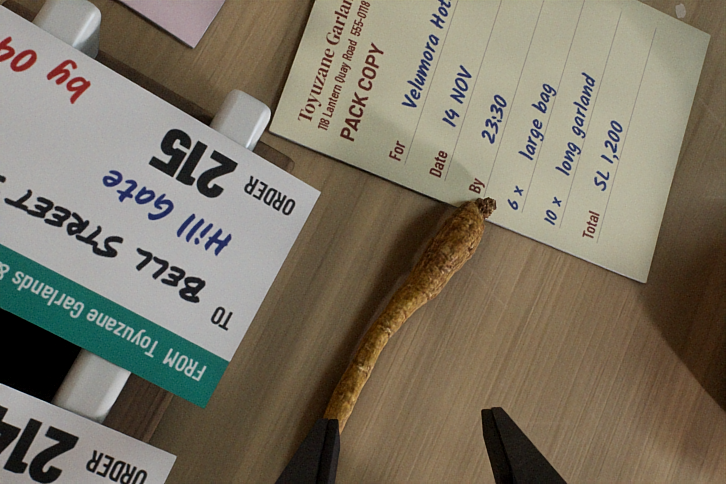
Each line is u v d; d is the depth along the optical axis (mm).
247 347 255
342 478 258
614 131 298
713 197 309
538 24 295
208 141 215
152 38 258
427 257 265
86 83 209
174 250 210
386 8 279
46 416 197
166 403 235
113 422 230
